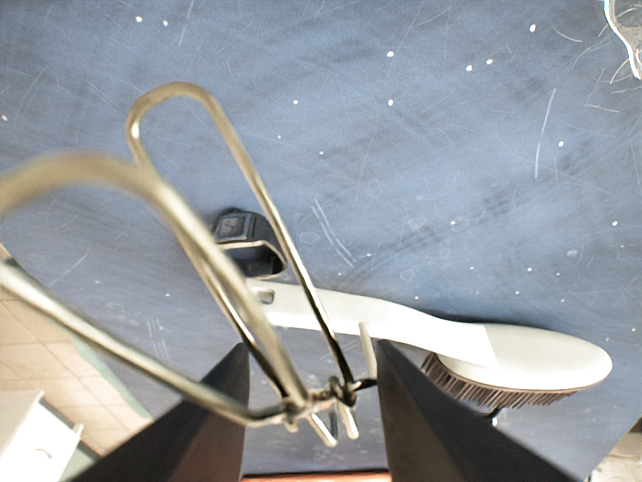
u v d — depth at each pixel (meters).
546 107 0.203
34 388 1.928
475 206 0.245
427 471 0.053
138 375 0.389
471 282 0.290
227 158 0.228
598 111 0.204
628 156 0.220
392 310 0.264
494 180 0.233
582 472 0.522
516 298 0.300
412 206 0.247
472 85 0.197
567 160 0.223
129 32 0.185
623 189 0.234
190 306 0.317
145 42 0.188
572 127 0.210
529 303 0.304
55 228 0.266
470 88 0.198
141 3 0.177
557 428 0.440
